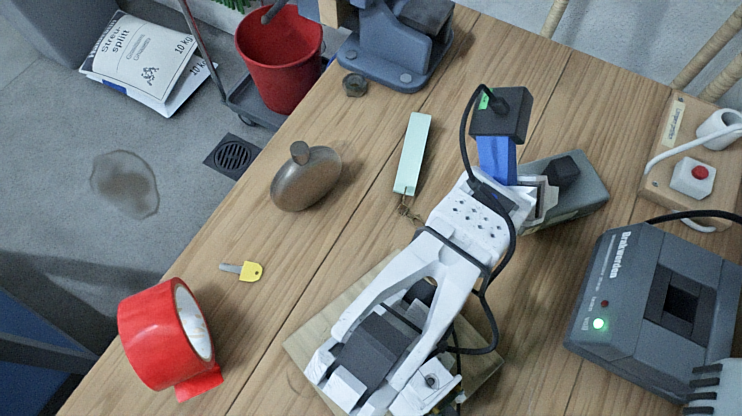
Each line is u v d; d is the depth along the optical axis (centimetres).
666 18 97.3
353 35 65.9
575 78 64.9
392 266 27.3
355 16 62.3
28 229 148.1
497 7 116.0
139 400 45.6
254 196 55.9
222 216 54.6
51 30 160.3
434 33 57.0
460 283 27.4
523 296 50.9
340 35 155.6
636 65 109.7
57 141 163.2
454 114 61.8
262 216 54.7
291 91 142.7
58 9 158.9
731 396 24.5
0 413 103.1
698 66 87.4
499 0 114.1
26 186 155.0
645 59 107.3
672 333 41.9
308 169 47.8
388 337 24.5
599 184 51.5
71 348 109.7
